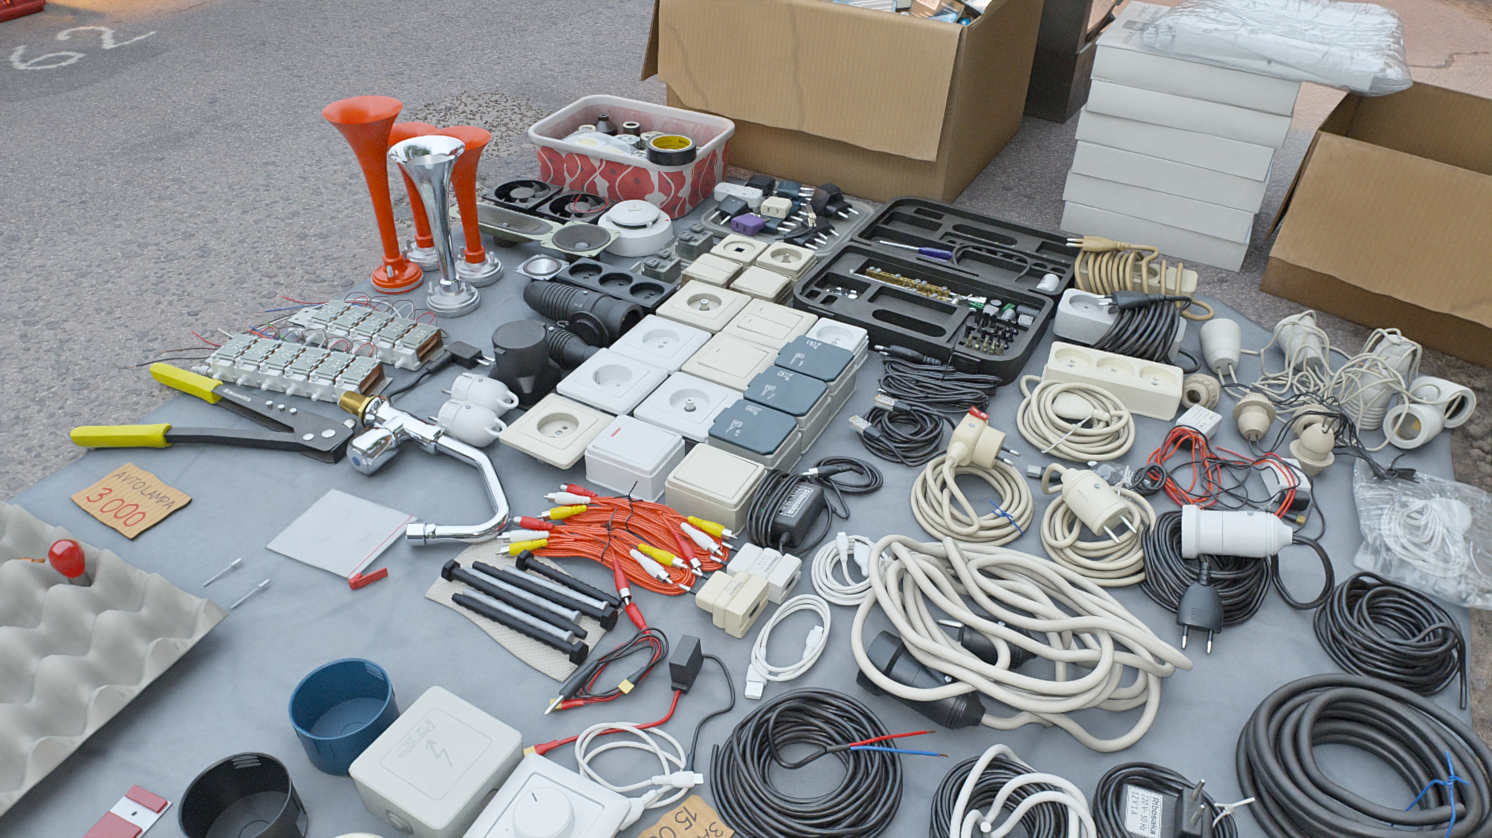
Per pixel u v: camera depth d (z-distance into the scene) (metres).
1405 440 0.977
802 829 0.626
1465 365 1.121
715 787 0.668
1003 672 0.668
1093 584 0.813
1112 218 1.316
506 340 0.980
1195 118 1.200
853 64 1.297
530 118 1.647
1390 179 1.076
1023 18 1.440
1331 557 0.862
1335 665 0.766
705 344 1.052
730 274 1.172
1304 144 1.649
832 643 0.775
